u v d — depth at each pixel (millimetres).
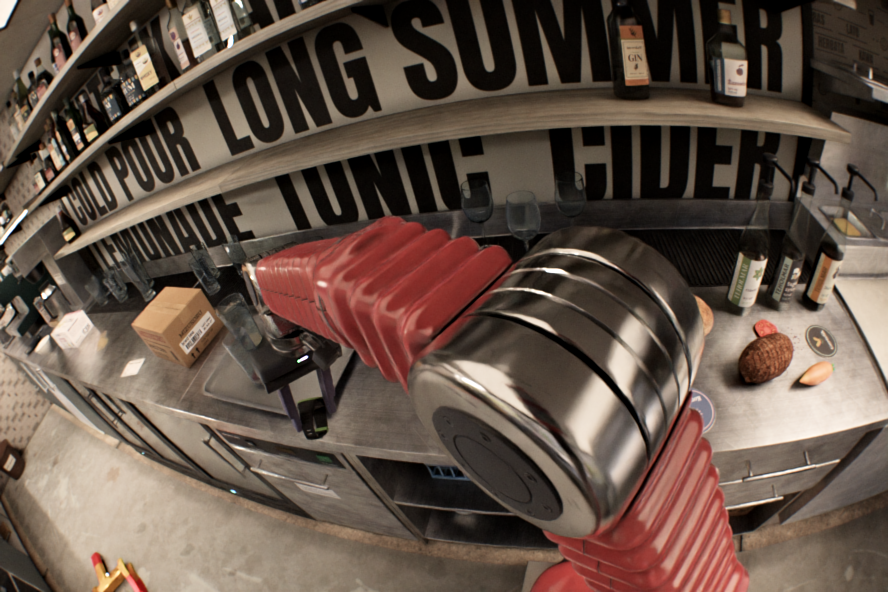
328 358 470
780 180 742
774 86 590
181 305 1020
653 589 141
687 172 846
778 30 487
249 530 1509
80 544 1482
